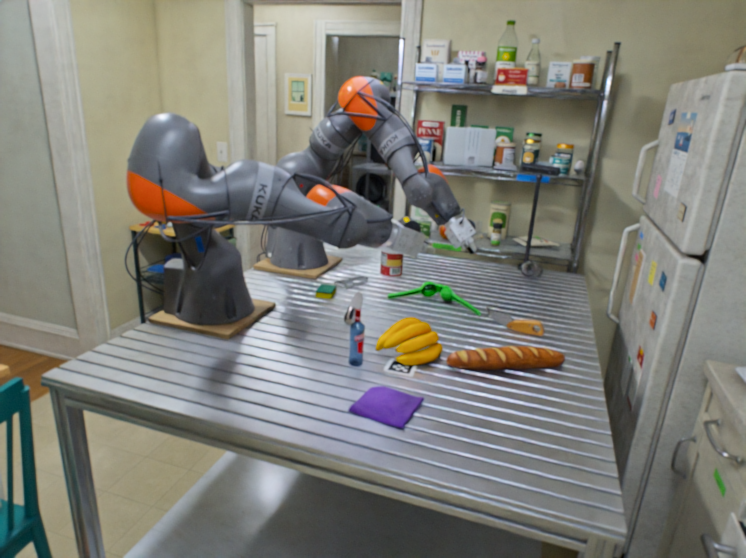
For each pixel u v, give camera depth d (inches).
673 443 63.33
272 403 46.30
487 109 101.34
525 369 54.98
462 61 94.43
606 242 101.81
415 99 103.23
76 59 98.99
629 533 69.27
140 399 45.77
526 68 92.41
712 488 53.33
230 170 43.21
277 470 75.66
